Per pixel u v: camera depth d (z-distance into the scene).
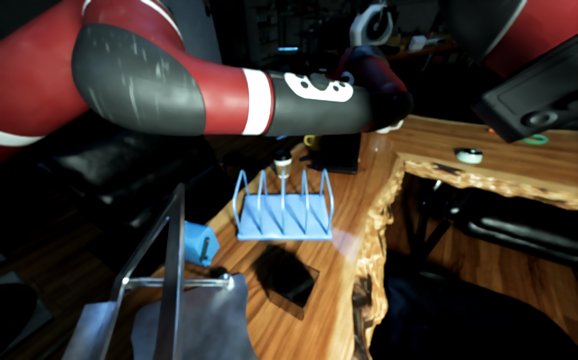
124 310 0.485
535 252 0.947
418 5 5.230
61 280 1.347
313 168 0.843
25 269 1.424
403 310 0.721
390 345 0.663
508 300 0.759
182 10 2.789
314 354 0.409
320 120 0.313
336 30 3.902
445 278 0.815
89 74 0.206
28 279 1.372
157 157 0.831
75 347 0.326
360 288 0.494
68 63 0.325
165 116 0.230
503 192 0.752
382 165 0.845
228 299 0.479
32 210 1.823
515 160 0.828
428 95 3.396
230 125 0.268
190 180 0.976
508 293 1.182
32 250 1.527
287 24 6.455
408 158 0.873
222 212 0.690
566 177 0.748
